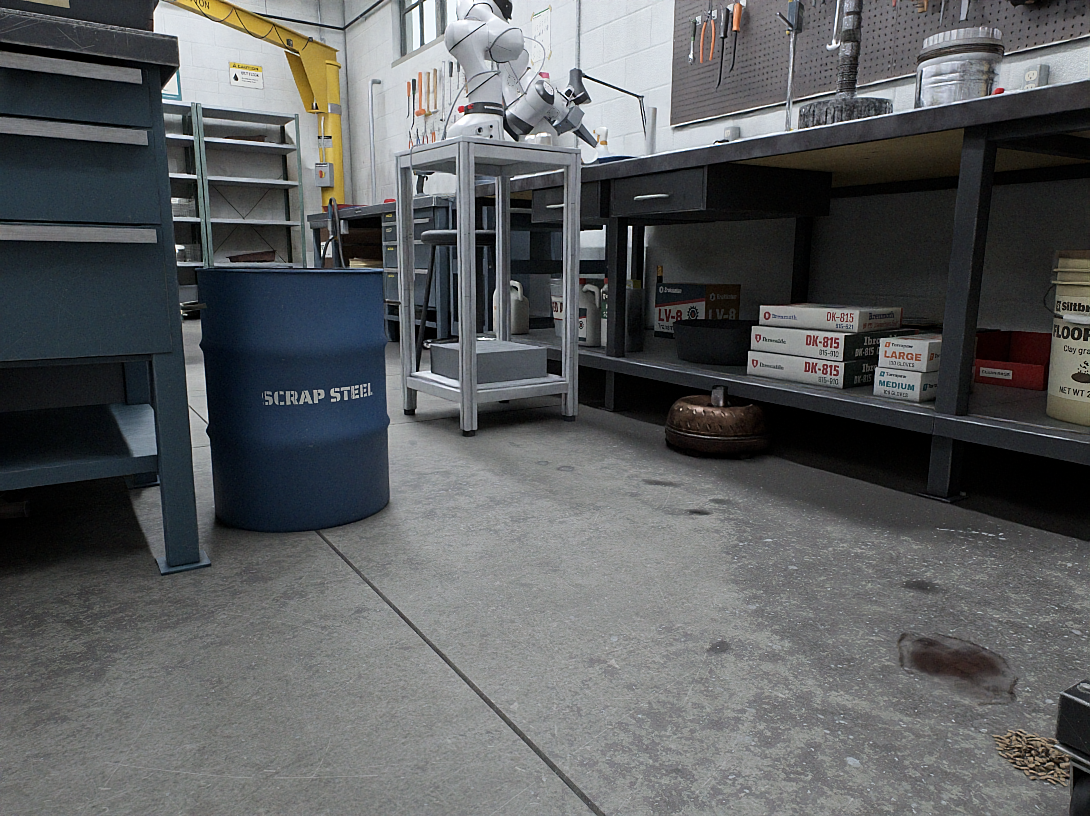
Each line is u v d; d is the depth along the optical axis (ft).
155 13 22.348
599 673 3.364
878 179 9.120
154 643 3.624
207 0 19.539
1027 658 3.536
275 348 4.835
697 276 12.719
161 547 4.817
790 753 2.836
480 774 2.708
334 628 3.765
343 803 2.567
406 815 2.512
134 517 5.371
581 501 5.750
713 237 12.341
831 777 2.710
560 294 11.133
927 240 9.402
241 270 4.760
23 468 4.171
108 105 3.947
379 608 3.979
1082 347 5.309
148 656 3.508
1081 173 7.756
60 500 5.746
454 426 8.317
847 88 6.540
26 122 3.718
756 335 7.597
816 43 10.378
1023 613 3.983
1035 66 8.132
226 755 2.814
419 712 3.072
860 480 6.348
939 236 9.273
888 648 3.606
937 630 3.788
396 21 22.146
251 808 2.547
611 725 2.992
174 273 4.226
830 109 6.358
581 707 3.110
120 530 5.117
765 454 7.179
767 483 6.244
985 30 5.766
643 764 2.766
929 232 9.371
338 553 4.751
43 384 6.124
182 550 4.469
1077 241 8.080
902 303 9.741
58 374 6.167
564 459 6.959
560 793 2.615
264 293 4.784
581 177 9.020
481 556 4.676
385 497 5.579
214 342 4.966
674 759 2.794
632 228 13.549
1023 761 2.816
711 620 3.864
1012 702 3.185
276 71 24.288
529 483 6.206
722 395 7.277
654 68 13.139
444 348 8.533
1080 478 6.461
